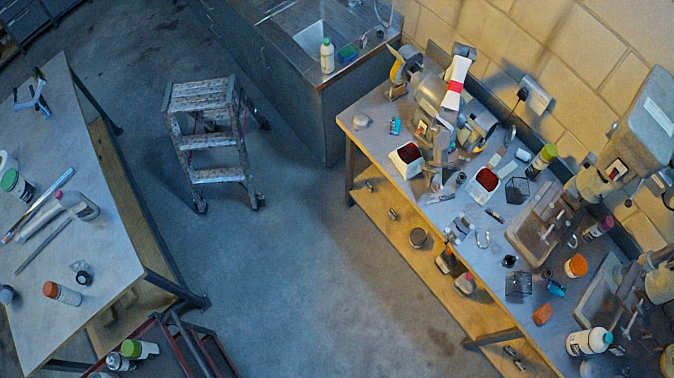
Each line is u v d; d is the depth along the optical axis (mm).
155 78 2888
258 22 1846
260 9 1895
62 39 3241
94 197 1449
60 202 1227
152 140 2608
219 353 1836
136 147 2584
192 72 2901
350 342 2011
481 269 1278
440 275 1944
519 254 1299
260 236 2283
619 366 1093
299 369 1946
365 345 2003
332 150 2239
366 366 1953
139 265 1322
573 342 1097
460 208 1382
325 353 1985
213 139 1965
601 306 1170
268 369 1943
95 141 2307
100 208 1426
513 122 1496
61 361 1357
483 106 1599
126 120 2699
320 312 2084
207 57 2973
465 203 1391
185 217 2338
